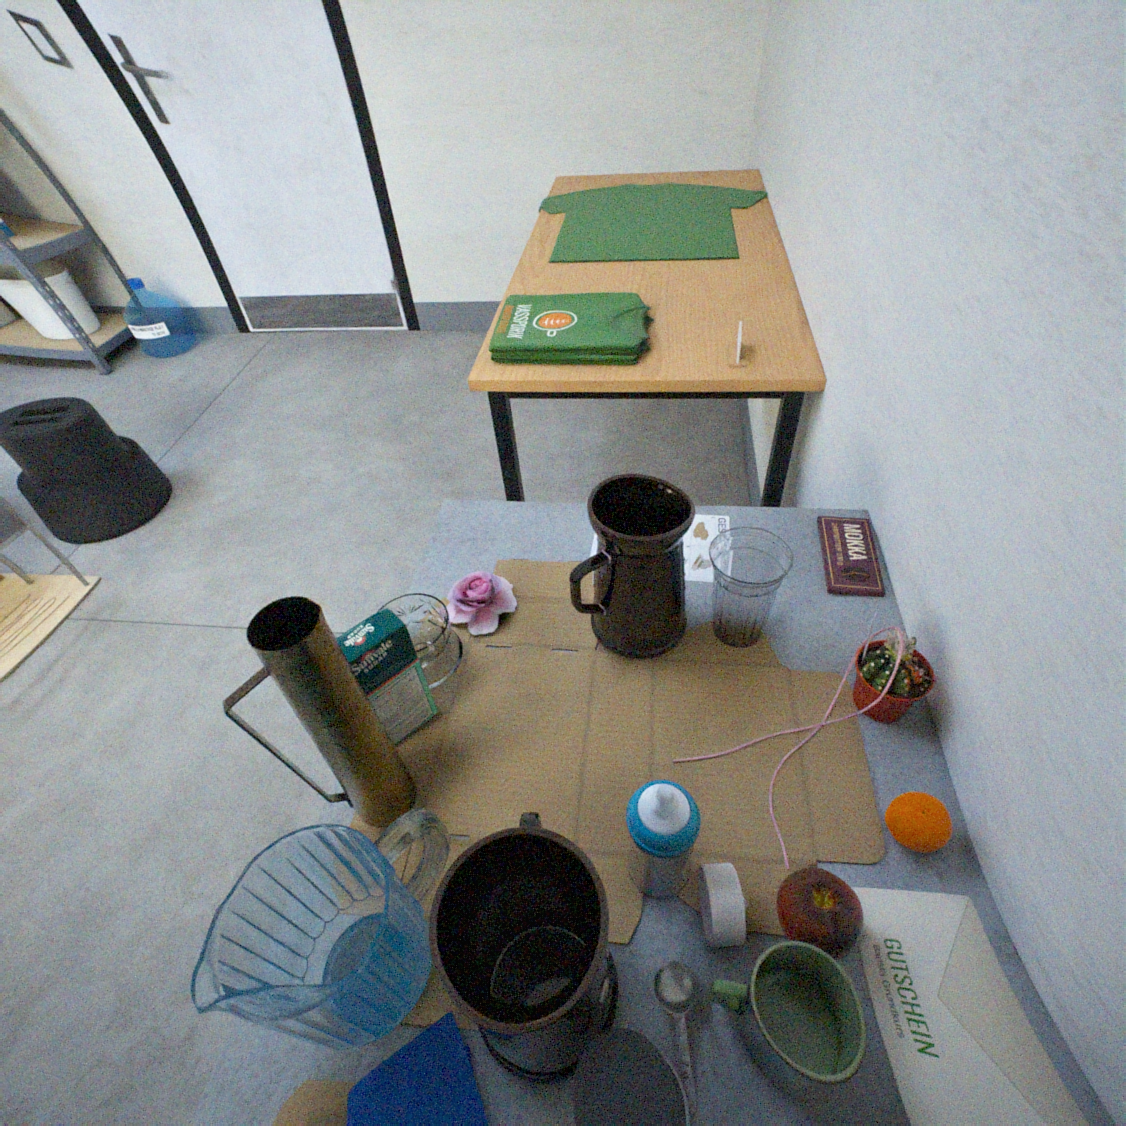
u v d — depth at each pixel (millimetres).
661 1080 406
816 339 1413
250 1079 576
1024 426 599
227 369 3234
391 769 668
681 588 804
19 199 3213
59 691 1881
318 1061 576
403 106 2690
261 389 3065
